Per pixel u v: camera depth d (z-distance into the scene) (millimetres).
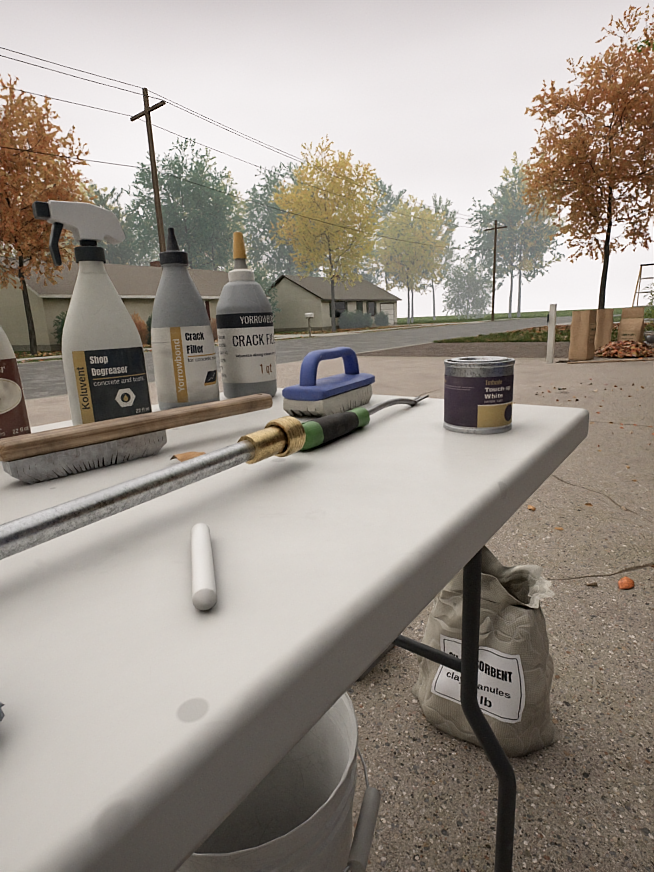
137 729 153
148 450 476
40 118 17822
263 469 418
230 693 166
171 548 277
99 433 438
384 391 5773
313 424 470
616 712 1056
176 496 362
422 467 403
